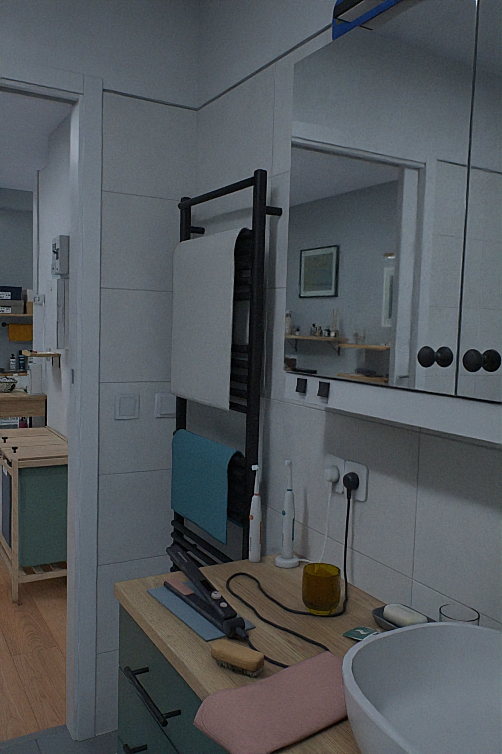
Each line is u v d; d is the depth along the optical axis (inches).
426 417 42.30
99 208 79.35
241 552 76.10
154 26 81.25
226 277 68.59
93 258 79.51
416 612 49.51
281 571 60.78
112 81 79.26
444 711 37.40
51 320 140.87
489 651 39.20
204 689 41.22
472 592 46.43
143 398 84.65
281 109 67.29
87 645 83.44
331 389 51.13
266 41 69.95
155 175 82.85
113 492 83.73
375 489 55.37
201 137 83.84
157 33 81.52
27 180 211.60
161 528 87.54
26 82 74.12
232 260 67.25
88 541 82.31
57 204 151.33
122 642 56.66
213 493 72.26
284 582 58.22
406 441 52.03
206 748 42.18
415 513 51.31
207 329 72.61
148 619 50.21
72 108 80.07
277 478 68.97
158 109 82.28
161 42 81.88
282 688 40.35
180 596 53.46
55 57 75.76
